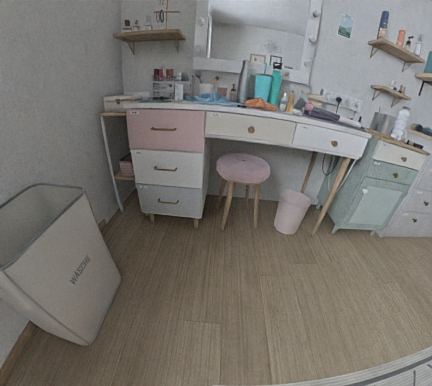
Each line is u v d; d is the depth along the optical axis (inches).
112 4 27.88
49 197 22.22
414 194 37.77
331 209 49.47
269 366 21.43
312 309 29.51
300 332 25.90
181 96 29.04
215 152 52.97
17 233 18.06
